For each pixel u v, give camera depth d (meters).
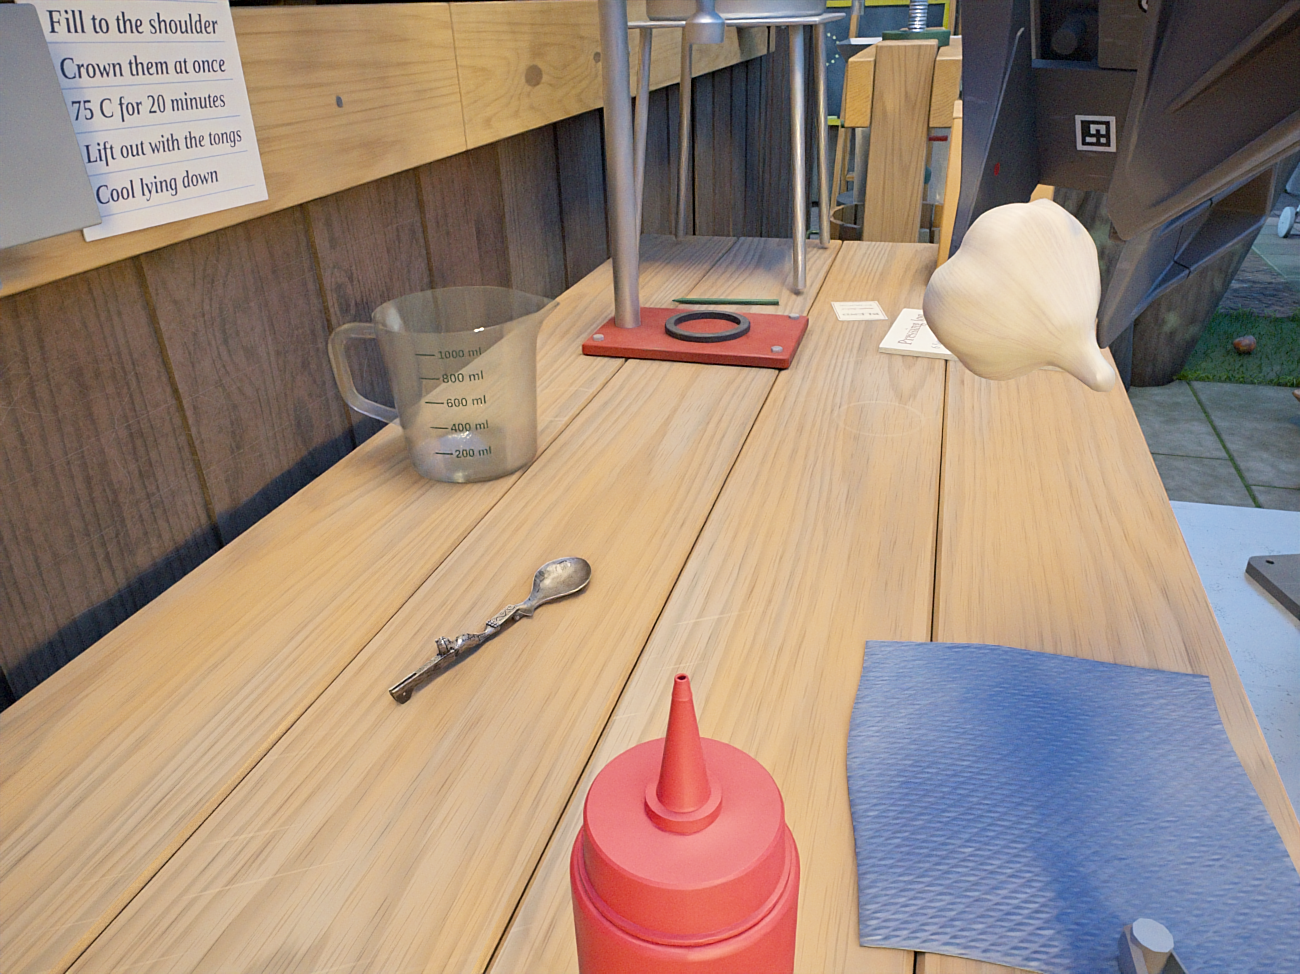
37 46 0.420
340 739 0.476
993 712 0.479
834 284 1.198
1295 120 0.212
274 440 0.831
